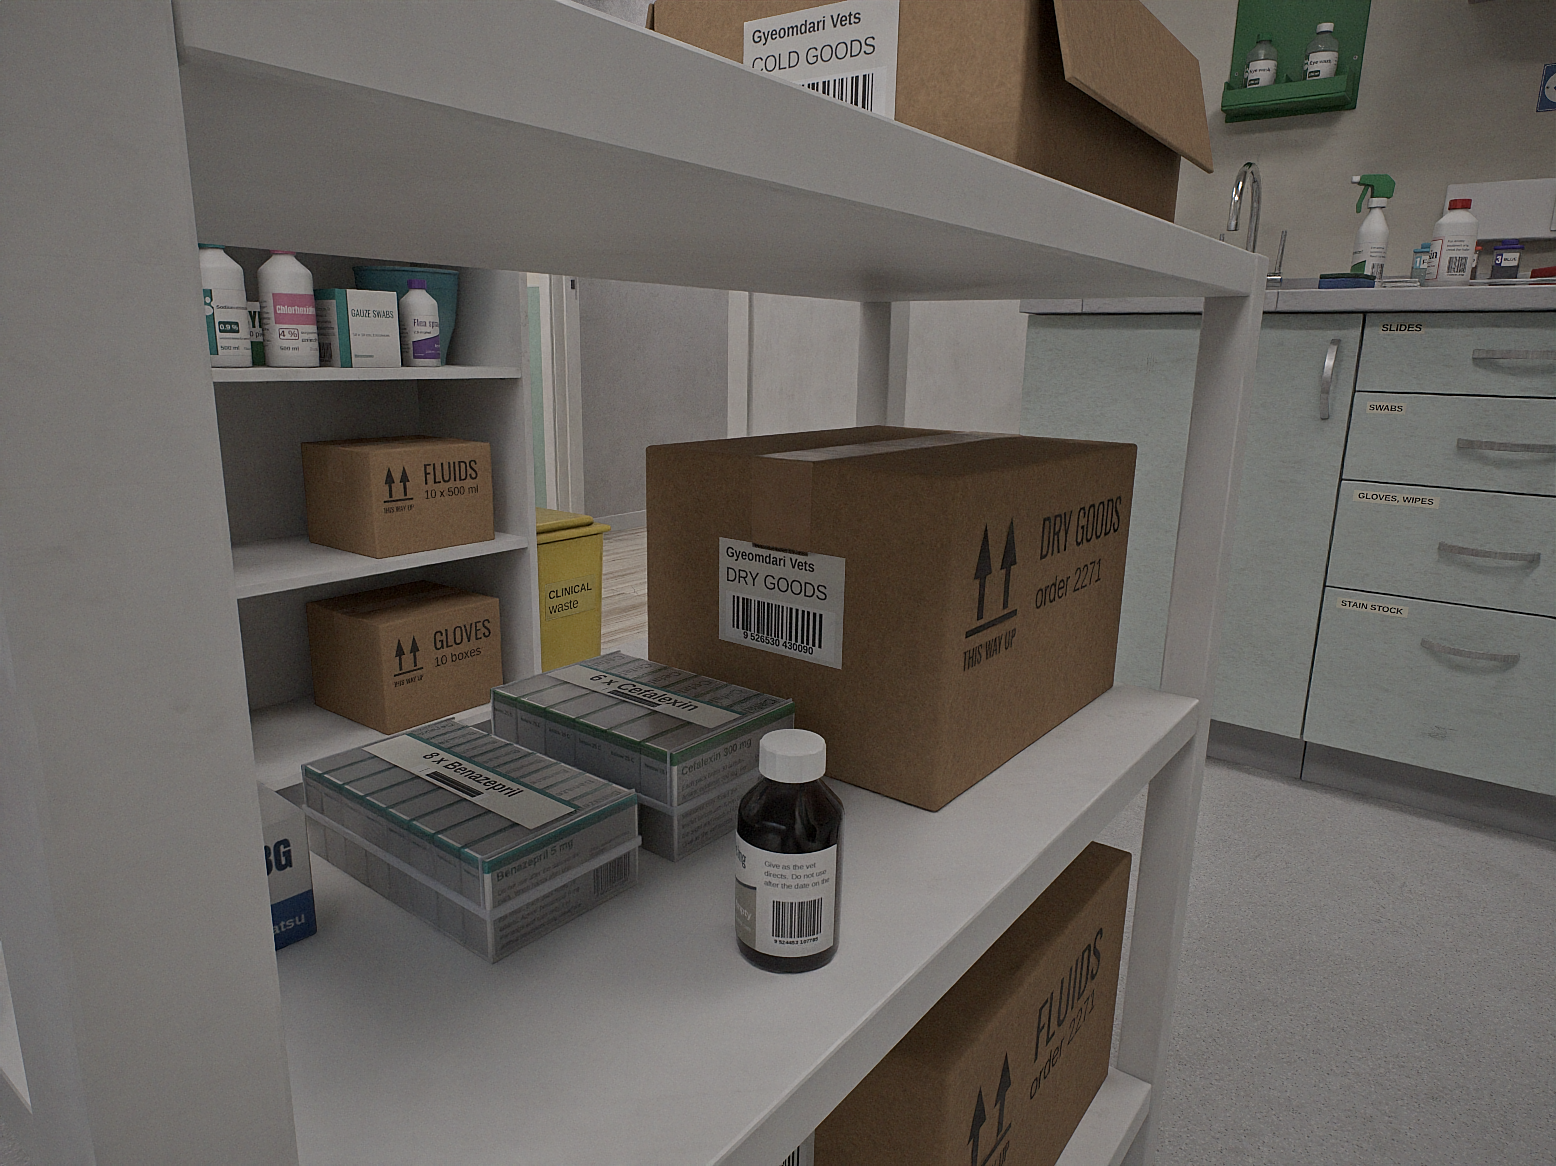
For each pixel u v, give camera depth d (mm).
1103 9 520
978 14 487
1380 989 1274
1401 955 1348
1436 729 1696
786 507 616
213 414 169
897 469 572
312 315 1517
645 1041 391
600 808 477
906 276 594
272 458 1795
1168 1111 1062
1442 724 1689
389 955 443
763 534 631
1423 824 1730
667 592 694
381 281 1702
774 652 642
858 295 810
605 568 3600
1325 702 1794
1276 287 2224
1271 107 2131
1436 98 2007
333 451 1682
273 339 1492
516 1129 346
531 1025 399
